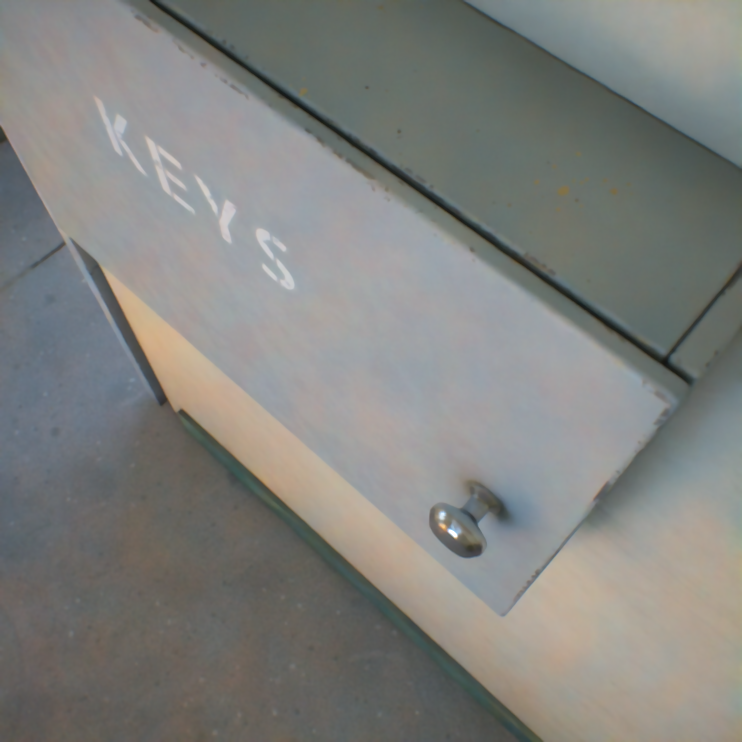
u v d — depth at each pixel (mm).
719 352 256
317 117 303
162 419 1634
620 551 590
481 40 319
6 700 1383
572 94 306
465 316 302
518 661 1041
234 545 1517
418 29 321
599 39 296
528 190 284
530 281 266
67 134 499
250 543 1520
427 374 363
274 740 1364
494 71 311
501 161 290
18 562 1493
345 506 1131
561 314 261
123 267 639
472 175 286
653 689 747
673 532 514
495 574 501
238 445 1395
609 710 899
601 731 988
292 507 1440
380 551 1173
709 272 269
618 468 299
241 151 340
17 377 1670
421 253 292
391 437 460
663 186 286
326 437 560
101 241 631
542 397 303
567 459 323
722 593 524
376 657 1430
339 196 307
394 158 289
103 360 1693
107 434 1616
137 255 582
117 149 451
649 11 274
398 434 448
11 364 1684
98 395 1655
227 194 384
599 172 288
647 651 691
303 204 333
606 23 290
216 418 1366
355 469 564
